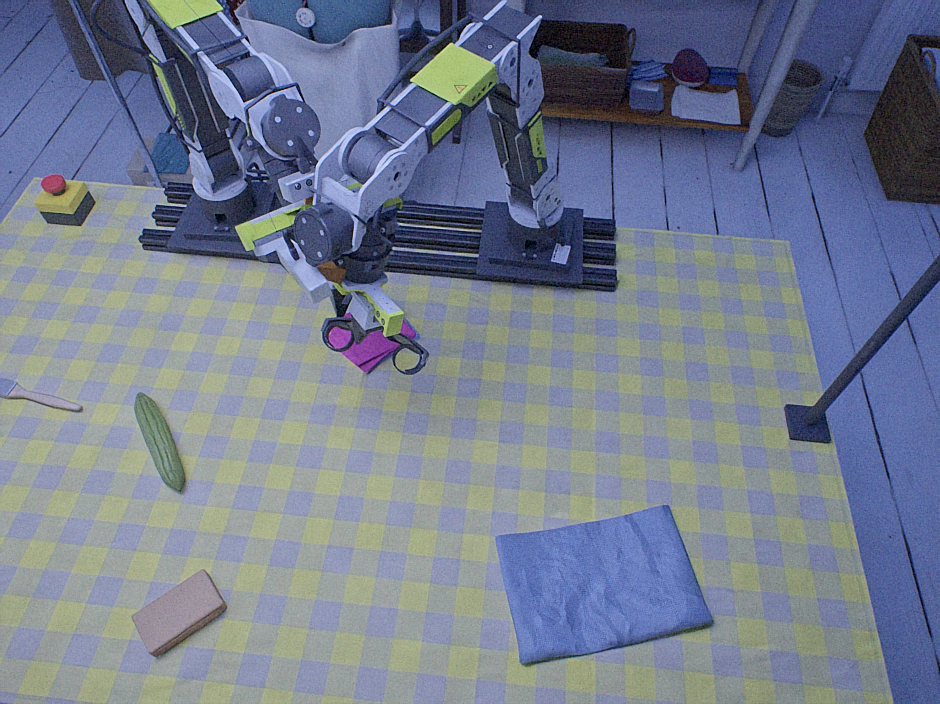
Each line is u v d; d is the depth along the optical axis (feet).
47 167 8.726
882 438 6.667
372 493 3.249
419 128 2.485
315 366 3.662
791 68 9.087
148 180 7.787
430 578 3.022
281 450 3.371
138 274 4.016
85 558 3.046
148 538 3.104
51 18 10.747
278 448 3.377
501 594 2.988
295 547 3.092
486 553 3.092
